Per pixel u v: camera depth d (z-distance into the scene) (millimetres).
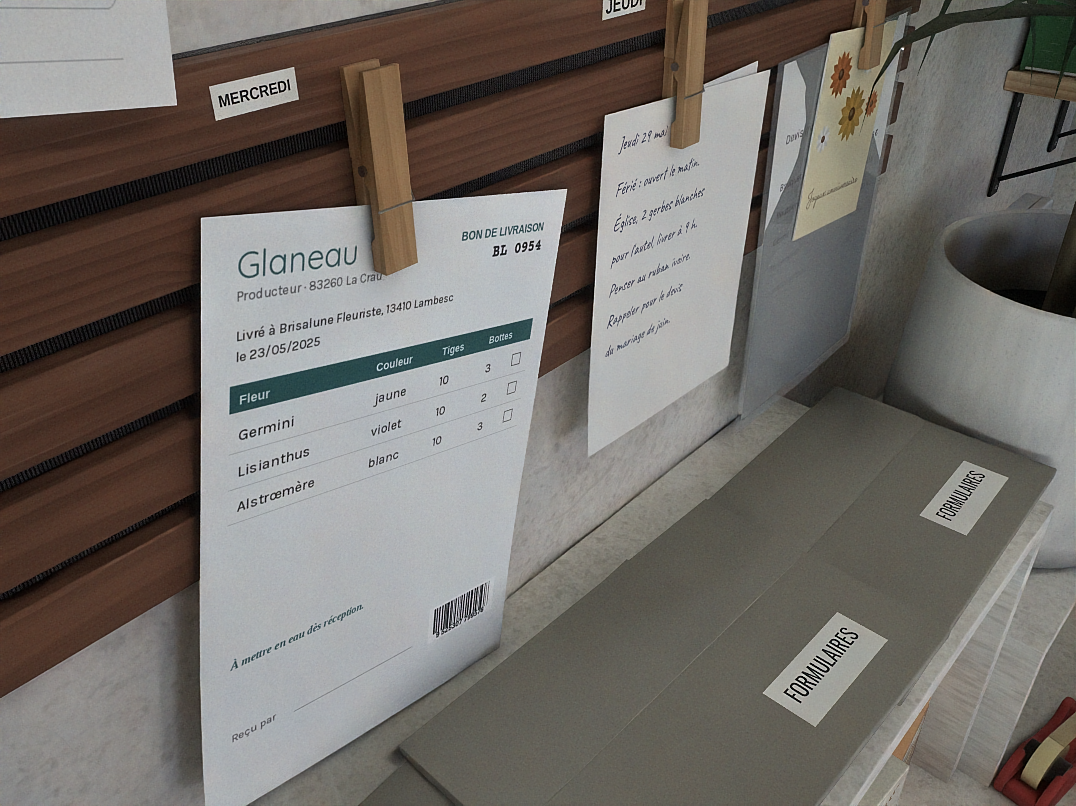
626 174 525
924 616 611
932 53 864
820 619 610
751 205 681
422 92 404
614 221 533
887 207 923
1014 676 821
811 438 790
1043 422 763
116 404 349
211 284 353
